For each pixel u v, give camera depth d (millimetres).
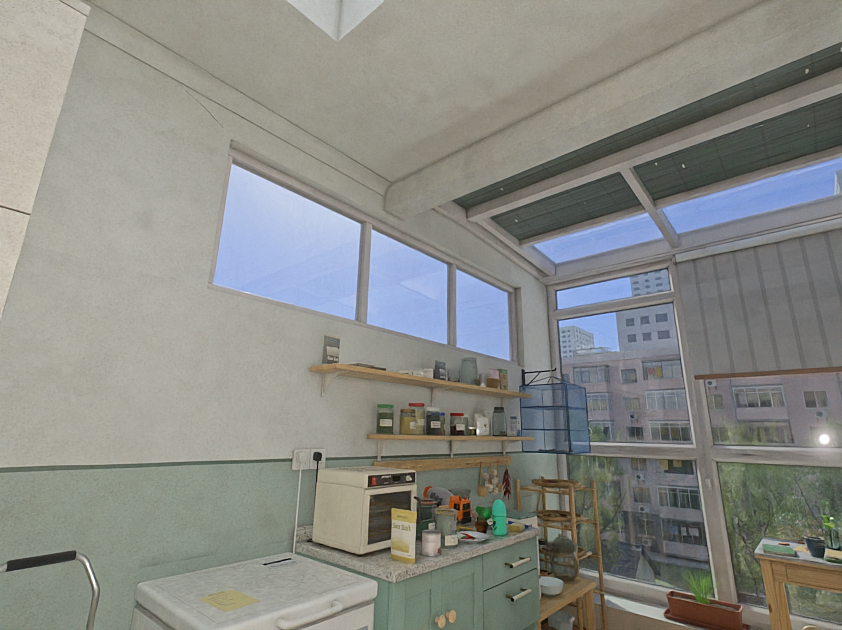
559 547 3102
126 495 1446
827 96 2018
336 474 1810
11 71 951
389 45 1702
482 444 3002
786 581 2156
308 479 1959
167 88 1772
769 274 3033
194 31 1658
